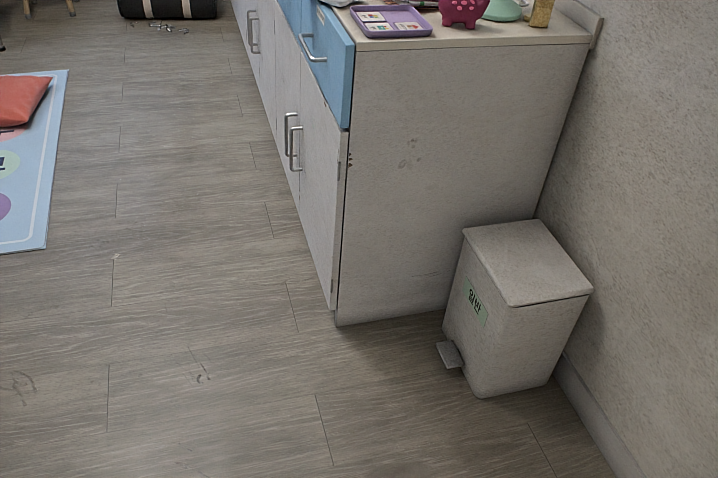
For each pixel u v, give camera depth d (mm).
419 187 1276
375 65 1055
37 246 1645
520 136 1260
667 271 1048
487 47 1093
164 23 2950
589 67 1183
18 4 3030
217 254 1685
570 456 1278
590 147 1214
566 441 1306
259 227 1790
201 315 1507
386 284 1456
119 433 1239
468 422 1326
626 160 1115
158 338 1440
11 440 1204
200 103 2346
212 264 1653
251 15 2266
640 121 1066
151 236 1722
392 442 1274
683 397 1044
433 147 1214
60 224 1732
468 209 1363
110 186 1890
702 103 927
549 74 1173
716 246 936
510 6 1159
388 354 1458
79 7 3046
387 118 1136
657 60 1006
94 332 1438
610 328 1224
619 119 1119
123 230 1733
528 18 1157
